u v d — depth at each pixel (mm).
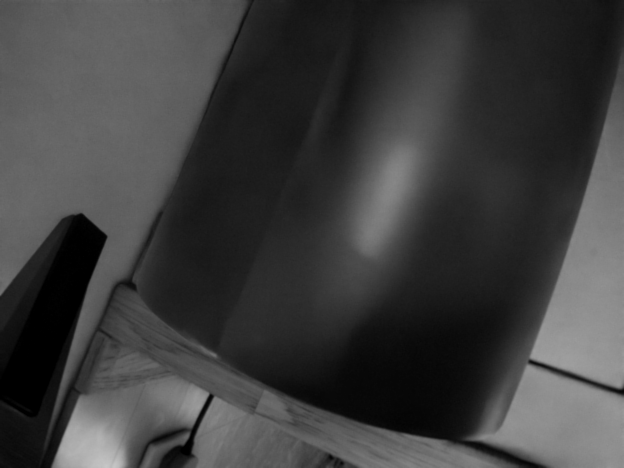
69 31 334
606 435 311
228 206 95
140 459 527
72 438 413
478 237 86
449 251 85
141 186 439
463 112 88
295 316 84
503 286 87
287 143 93
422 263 84
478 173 87
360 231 85
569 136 94
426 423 81
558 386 332
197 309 90
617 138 375
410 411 80
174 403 562
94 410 432
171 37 425
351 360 81
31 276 84
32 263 88
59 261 86
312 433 353
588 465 308
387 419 79
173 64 436
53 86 334
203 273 92
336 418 352
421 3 93
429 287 83
